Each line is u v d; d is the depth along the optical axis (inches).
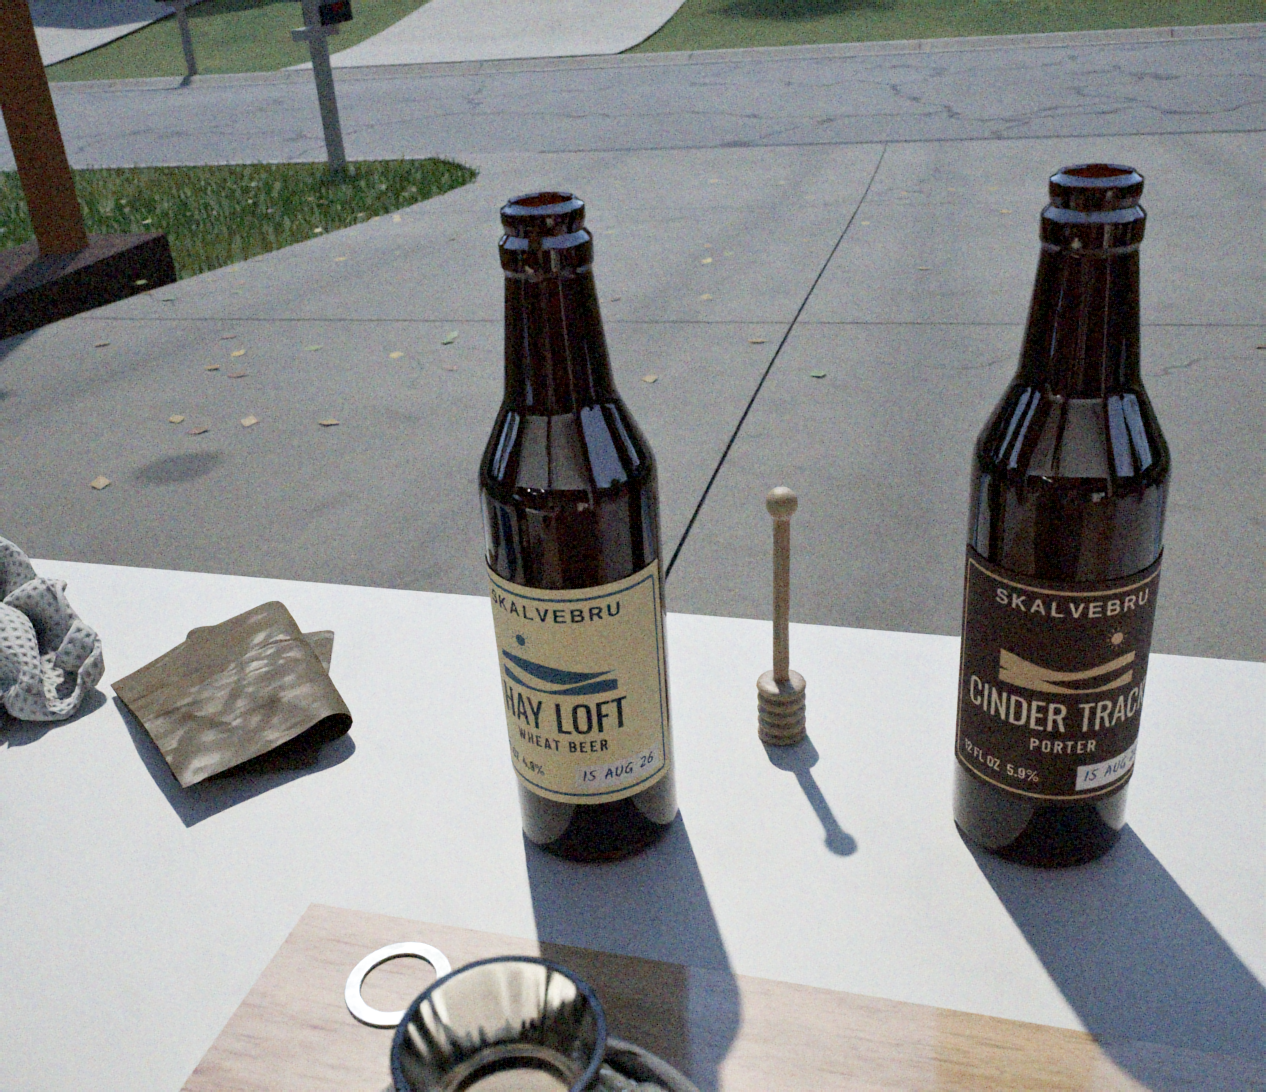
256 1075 14.67
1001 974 15.31
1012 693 15.83
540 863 17.72
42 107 194.96
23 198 348.17
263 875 17.89
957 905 16.41
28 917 17.44
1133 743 16.32
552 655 16.01
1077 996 14.92
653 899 16.90
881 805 18.35
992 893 16.57
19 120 193.84
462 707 21.45
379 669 22.77
